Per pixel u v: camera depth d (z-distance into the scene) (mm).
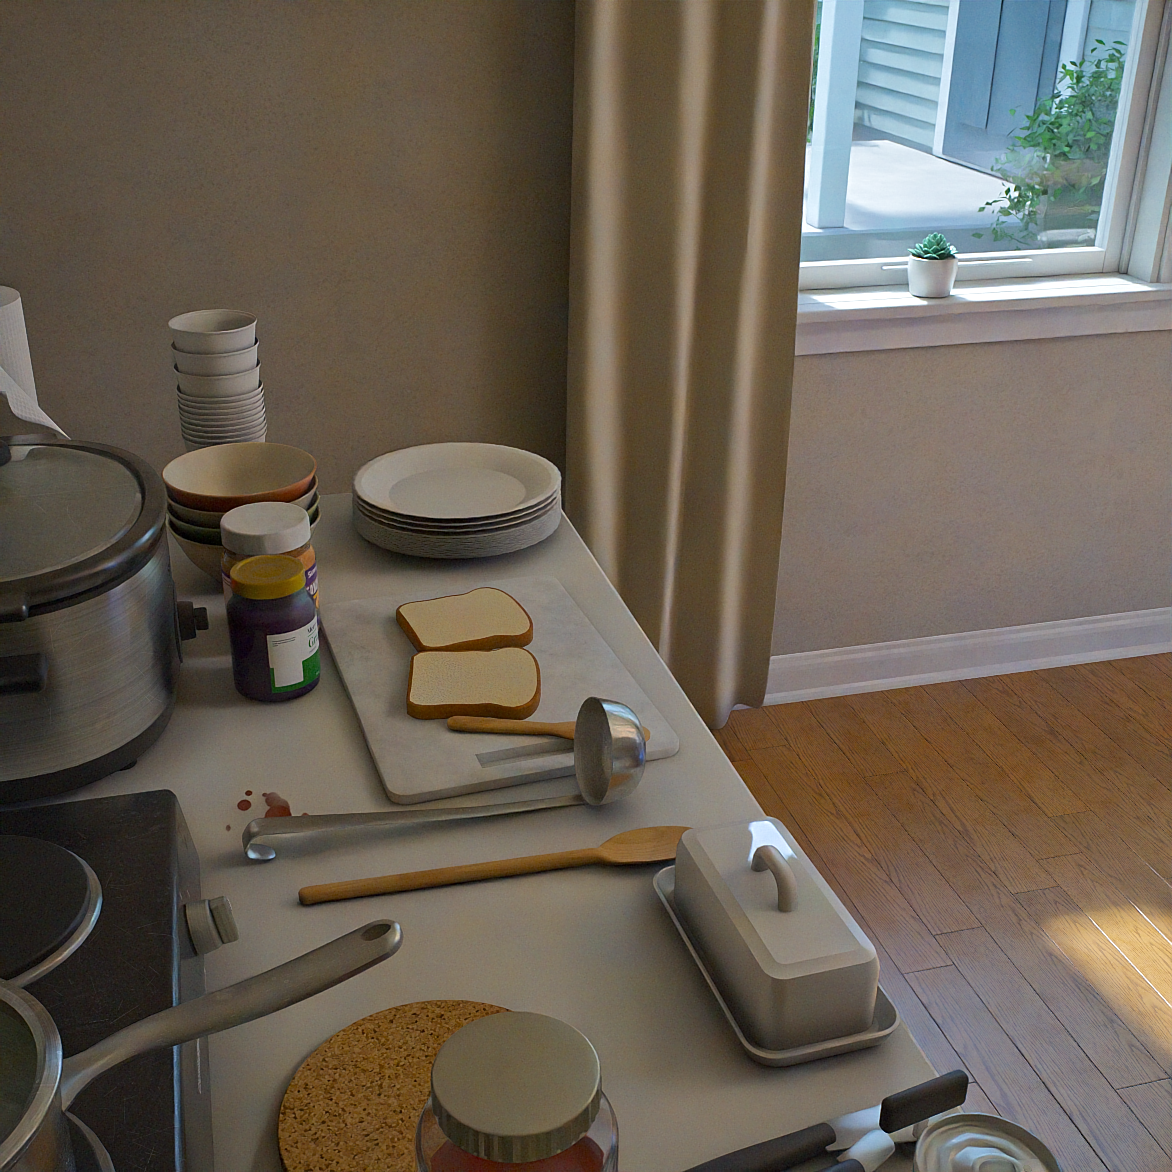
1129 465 2715
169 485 1375
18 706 1039
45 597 1014
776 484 2422
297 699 1246
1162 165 2485
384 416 2284
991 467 2634
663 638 2450
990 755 2552
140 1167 692
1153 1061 1880
